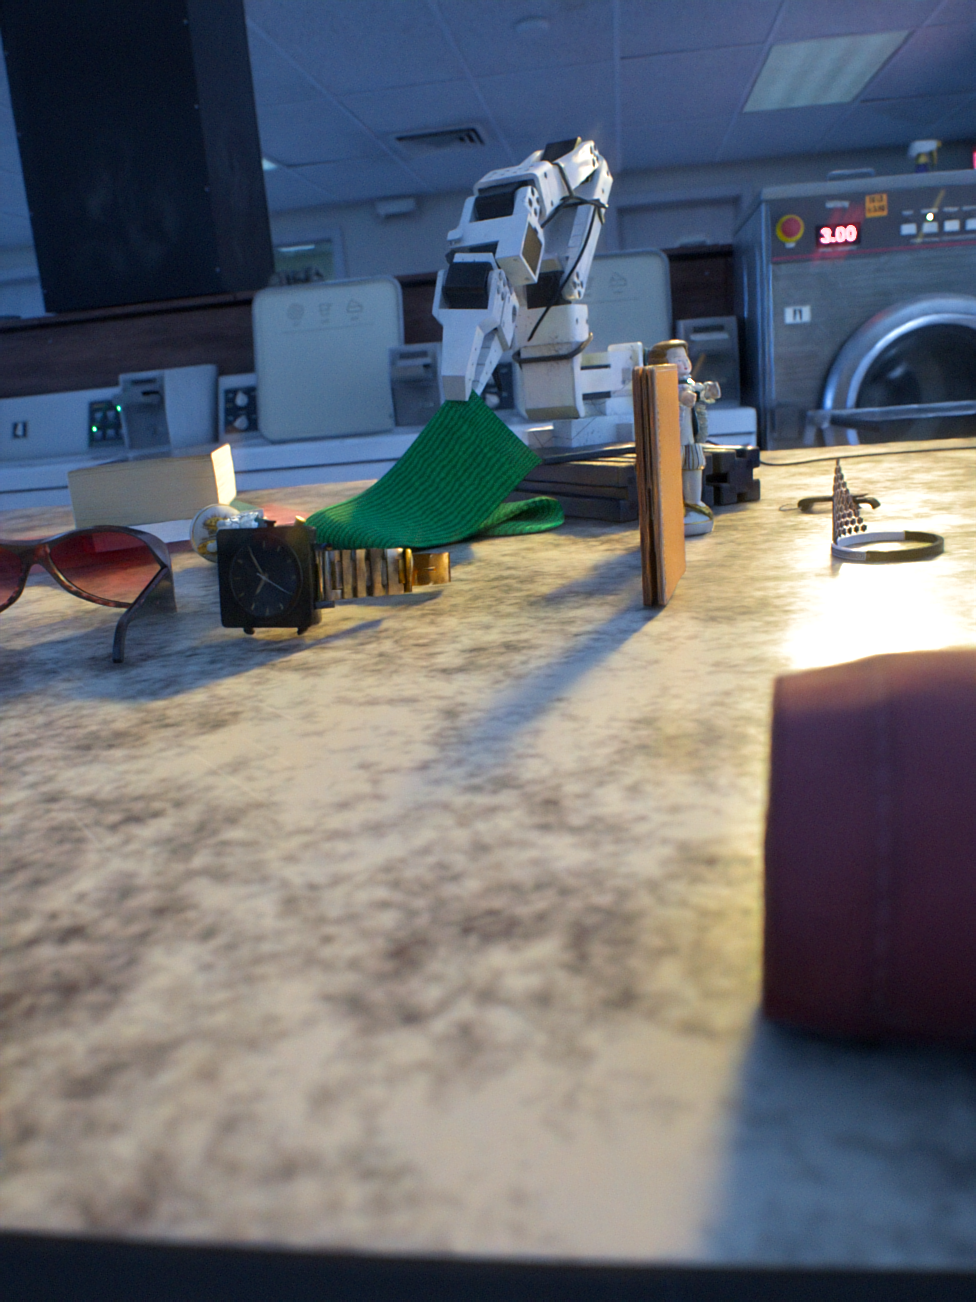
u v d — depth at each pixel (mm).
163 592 506
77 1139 148
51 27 2624
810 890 141
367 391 2665
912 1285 115
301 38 3517
